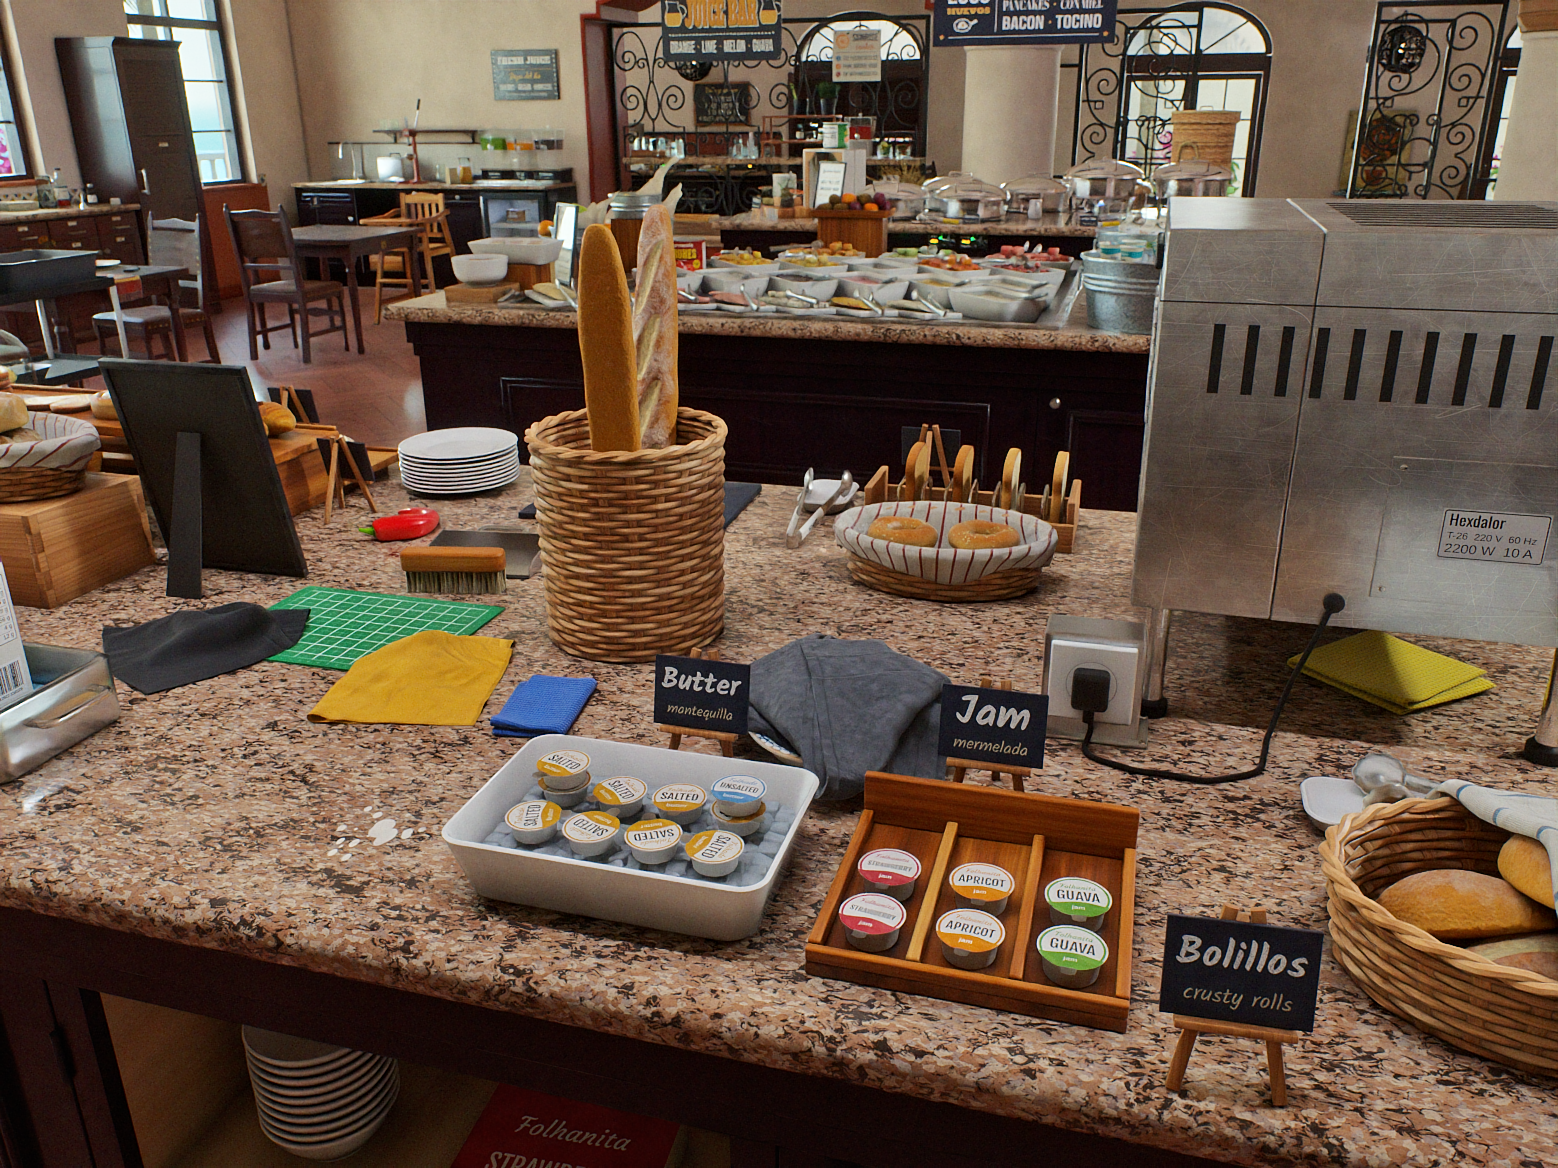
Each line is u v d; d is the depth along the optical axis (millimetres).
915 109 12671
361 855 1079
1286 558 1196
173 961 1106
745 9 9577
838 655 1230
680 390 3962
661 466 1364
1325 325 1115
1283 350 1132
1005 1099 839
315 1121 1286
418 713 1322
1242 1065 835
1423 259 1074
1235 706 1331
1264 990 787
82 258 5164
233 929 1004
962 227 6663
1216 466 1185
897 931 936
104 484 1702
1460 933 885
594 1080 1025
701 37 9745
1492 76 9053
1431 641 1487
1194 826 1111
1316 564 1190
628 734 1283
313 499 2026
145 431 1662
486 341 4082
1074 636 1233
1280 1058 796
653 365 1494
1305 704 1334
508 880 989
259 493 1663
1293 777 1190
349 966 977
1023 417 3688
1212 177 6341
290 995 1077
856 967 910
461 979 948
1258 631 1519
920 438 1995
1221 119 6716
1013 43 6910
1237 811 1134
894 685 1191
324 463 1988
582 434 1543
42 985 1211
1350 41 11414
